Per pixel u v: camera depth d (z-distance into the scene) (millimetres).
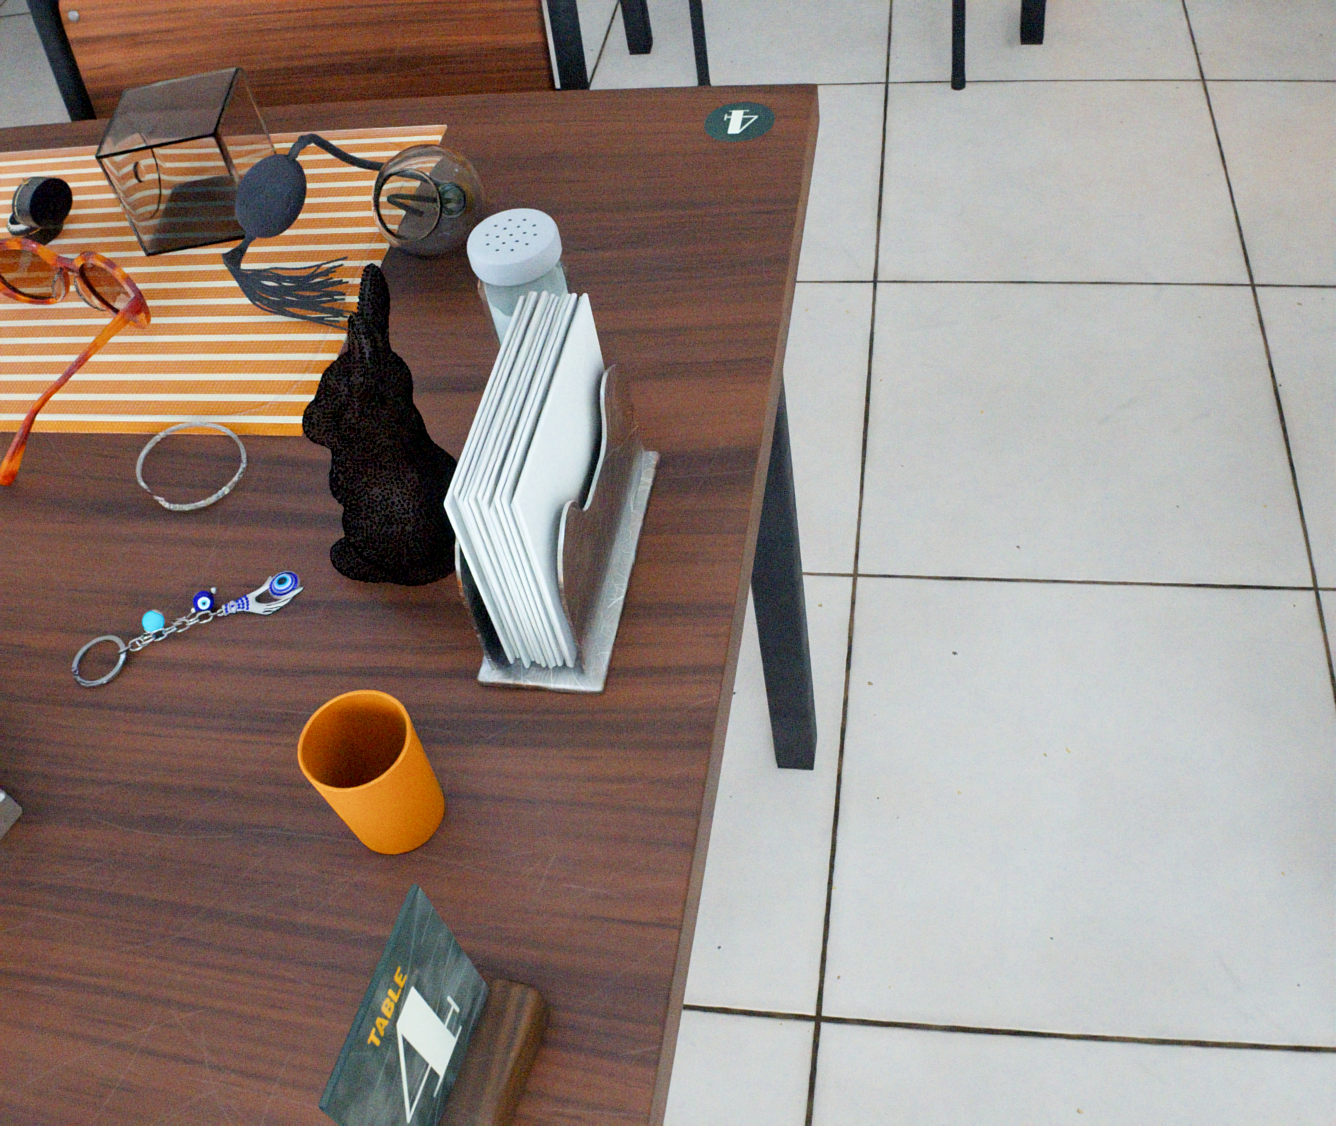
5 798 536
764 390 649
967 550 1510
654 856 498
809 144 786
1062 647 1409
